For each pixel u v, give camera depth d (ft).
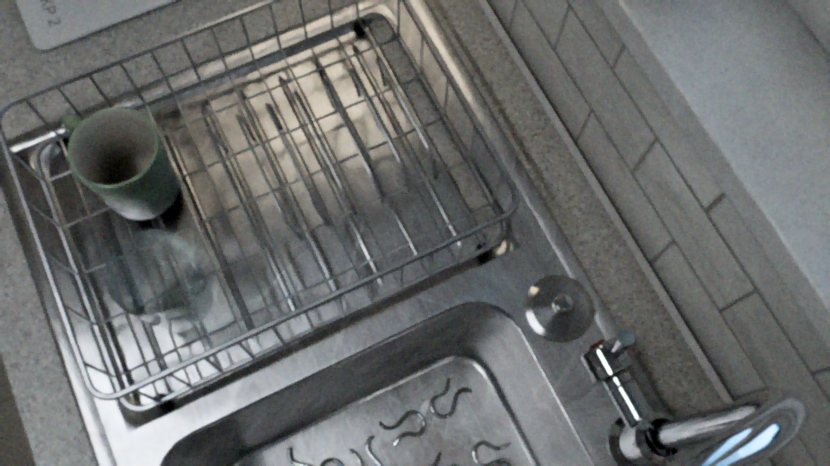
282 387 2.412
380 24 2.872
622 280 2.559
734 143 1.803
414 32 2.854
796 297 1.767
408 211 2.639
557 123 2.738
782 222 1.739
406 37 2.846
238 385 2.411
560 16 2.417
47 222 2.577
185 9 2.876
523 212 2.624
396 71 2.807
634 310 2.526
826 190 1.767
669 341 2.494
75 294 2.497
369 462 2.931
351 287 2.191
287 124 2.740
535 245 2.586
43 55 2.799
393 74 2.817
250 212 2.617
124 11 2.845
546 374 2.444
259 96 2.776
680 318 2.503
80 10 2.843
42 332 2.462
